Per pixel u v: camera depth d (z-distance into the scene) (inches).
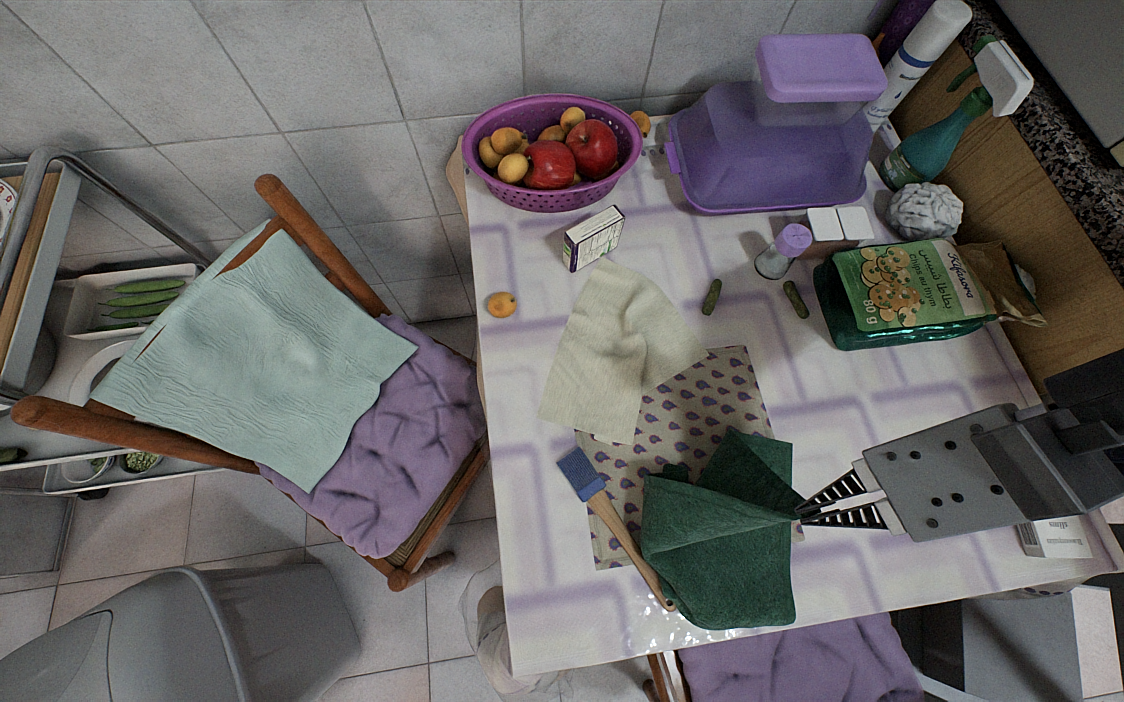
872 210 27.92
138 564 46.79
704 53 27.84
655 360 24.08
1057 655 34.22
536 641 19.52
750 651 28.48
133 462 43.68
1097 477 7.90
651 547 19.24
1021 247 24.76
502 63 26.54
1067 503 7.64
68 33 21.87
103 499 48.99
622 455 22.34
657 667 37.10
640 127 28.47
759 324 25.05
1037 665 33.97
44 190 26.55
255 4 21.89
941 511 11.83
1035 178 23.69
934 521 11.88
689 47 27.32
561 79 28.08
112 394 22.50
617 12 24.76
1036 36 23.62
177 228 35.28
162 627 24.39
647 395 23.45
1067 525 20.61
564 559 20.69
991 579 20.64
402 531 30.62
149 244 36.49
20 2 20.46
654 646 19.51
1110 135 21.28
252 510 48.81
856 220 24.31
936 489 11.93
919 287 22.30
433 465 31.87
